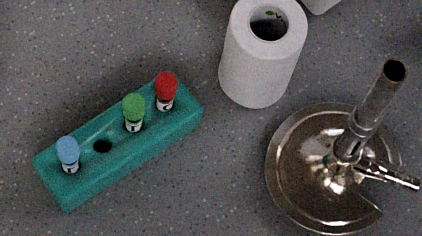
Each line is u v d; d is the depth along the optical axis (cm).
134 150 53.3
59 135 56.5
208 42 59.3
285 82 54.9
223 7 60.4
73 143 50.1
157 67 58.5
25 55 58.9
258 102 56.1
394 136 56.2
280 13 52.2
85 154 53.2
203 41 59.3
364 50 59.0
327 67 58.5
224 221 53.9
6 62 58.7
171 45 59.2
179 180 55.1
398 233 53.4
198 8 60.4
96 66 58.6
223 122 56.8
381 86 42.3
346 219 52.7
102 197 54.7
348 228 52.6
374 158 54.3
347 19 60.0
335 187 53.1
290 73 54.2
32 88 57.9
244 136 56.4
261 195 54.7
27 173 55.3
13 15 60.2
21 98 57.6
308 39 59.4
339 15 60.1
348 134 48.4
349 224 52.7
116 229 53.8
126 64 58.6
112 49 59.1
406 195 54.5
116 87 57.9
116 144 53.5
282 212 53.5
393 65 42.5
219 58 58.8
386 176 51.7
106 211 54.3
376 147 54.6
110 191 54.8
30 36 59.5
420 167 55.3
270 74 52.4
